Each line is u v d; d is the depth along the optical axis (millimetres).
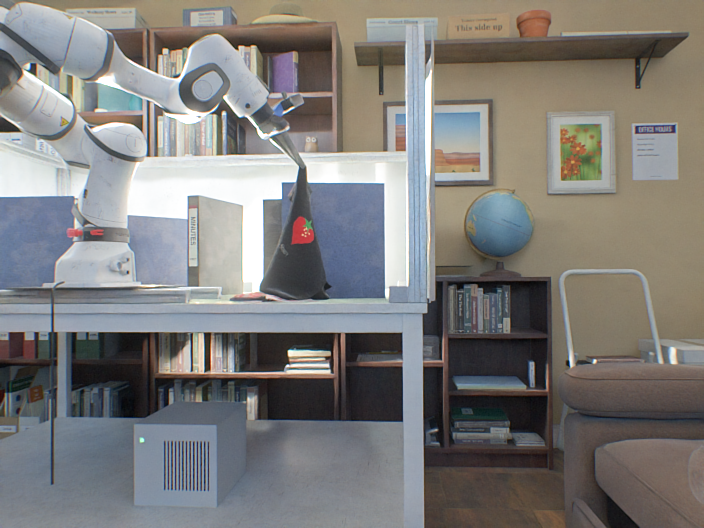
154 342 2683
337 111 2684
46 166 2583
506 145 2925
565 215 2903
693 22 2880
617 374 1378
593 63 2906
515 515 2068
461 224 2933
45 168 2577
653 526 1025
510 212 2595
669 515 969
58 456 2020
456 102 2925
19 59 1127
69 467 1902
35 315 1310
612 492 1216
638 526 1186
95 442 2189
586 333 2887
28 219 1709
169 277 2010
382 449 2077
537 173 2914
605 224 2890
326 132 2957
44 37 1097
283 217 1480
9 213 1713
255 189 2609
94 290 1302
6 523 1471
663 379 1360
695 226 2864
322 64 2963
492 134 2912
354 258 1495
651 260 2874
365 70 2974
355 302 1267
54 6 3078
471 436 2629
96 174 1366
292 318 1261
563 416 2713
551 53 2819
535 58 2882
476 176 2919
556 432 2874
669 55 2885
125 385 2851
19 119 1257
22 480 1783
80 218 1386
